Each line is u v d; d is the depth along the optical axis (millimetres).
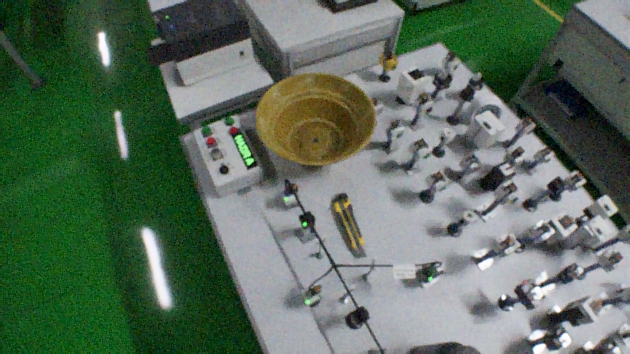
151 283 1638
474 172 933
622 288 743
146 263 1692
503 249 671
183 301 1596
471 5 2922
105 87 2361
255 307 747
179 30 977
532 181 917
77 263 1681
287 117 974
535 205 860
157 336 1507
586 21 1451
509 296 746
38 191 1906
